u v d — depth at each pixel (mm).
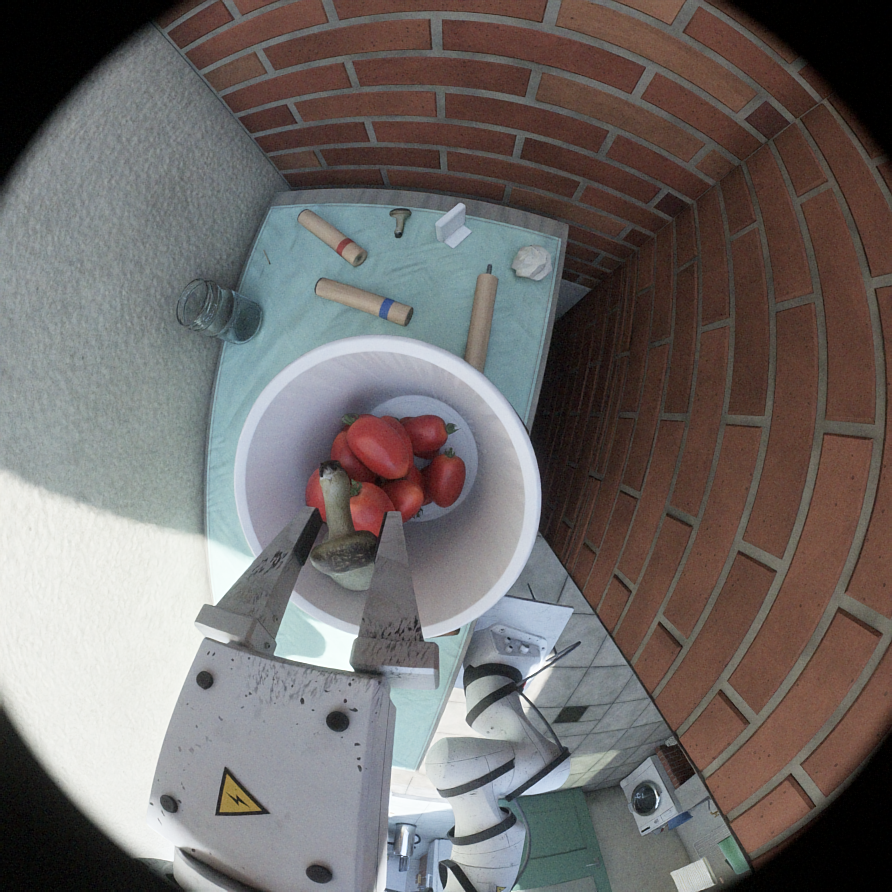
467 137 334
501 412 233
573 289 812
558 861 765
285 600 113
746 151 144
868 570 58
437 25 117
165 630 379
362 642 87
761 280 196
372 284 472
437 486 399
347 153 389
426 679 83
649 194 340
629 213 411
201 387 469
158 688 308
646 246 462
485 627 651
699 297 320
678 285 365
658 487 372
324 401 325
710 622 209
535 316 476
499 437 282
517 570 245
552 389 1001
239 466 239
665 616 280
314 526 147
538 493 238
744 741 93
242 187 362
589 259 625
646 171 292
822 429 132
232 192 346
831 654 62
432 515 510
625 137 244
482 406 264
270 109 238
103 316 207
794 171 87
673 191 306
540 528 823
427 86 230
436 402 491
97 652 184
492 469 379
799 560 132
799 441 157
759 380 213
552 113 246
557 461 822
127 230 186
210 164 260
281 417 269
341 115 286
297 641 549
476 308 446
